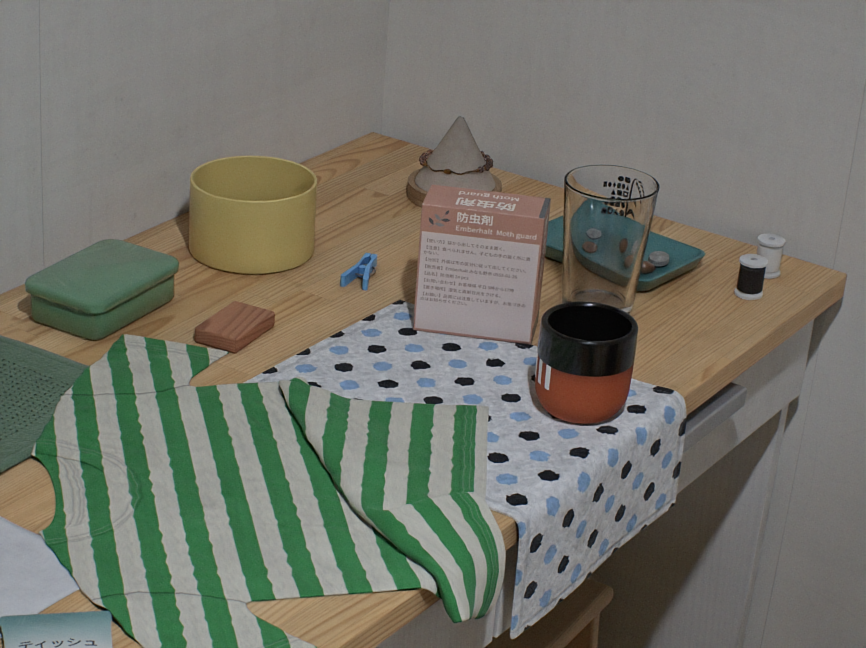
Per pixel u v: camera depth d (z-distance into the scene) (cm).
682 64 213.3
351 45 228.7
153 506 160.4
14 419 171.2
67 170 196.0
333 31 224.9
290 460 168.0
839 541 225.2
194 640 144.4
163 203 210.4
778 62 206.7
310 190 200.0
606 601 223.2
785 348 207.9
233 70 212.4
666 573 236.2
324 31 223.5
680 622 237.9
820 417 220.4
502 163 231.8
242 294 196.5
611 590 224.3
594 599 221.9
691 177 218.1
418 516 157.4
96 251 193.1
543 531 165.2
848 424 218.7
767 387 207.3
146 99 202.2
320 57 224.6
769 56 207.0
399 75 235.3
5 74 184.1
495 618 172.2
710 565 232.1
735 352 191.2
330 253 206.2
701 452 198.0
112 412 173.0
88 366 180.3
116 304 185.1
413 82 234.5
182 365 182.1
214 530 157.7
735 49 209.0
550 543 167.1
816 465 223.1
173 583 150.8
